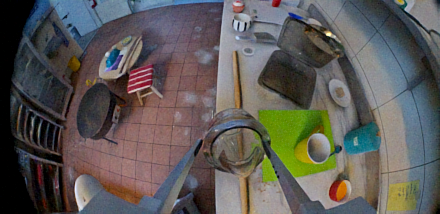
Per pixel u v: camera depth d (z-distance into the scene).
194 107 1.395
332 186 0.371
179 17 2.033
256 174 0.395
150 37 1.791
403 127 0.254
